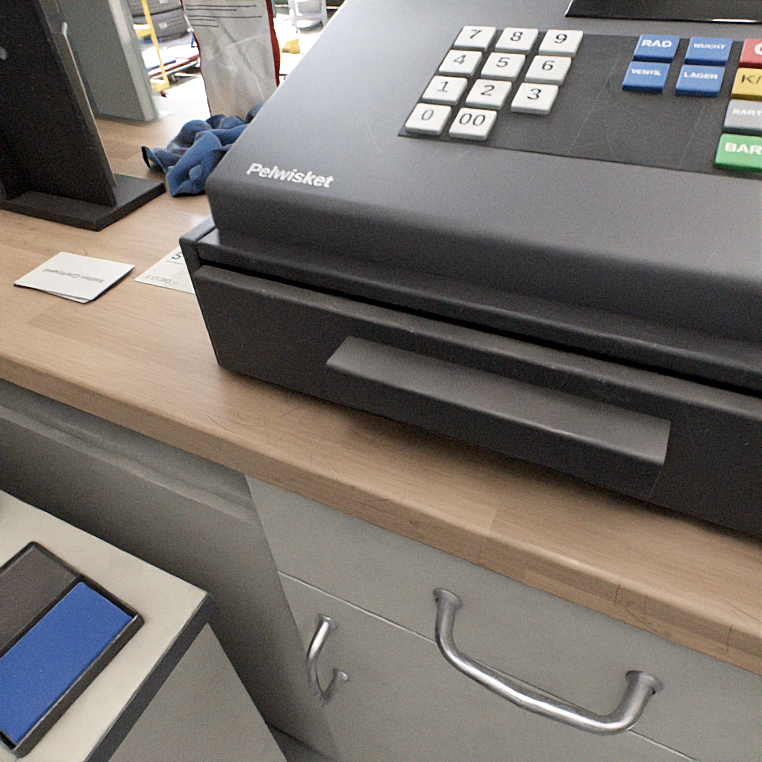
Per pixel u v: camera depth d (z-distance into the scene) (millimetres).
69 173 570
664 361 244
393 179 293
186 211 588
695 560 276
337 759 996
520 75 318
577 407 256
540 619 356
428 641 454
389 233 286
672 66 298
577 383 256
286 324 320
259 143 330
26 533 520
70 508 734
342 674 602
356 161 306
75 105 511
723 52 291
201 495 533
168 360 409
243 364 363
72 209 576
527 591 342
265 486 407
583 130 285
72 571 483
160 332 434
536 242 257
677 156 265
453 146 298
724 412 233
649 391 243
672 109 282
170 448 555
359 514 338
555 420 250
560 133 287
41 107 528
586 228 253
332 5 6329
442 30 356
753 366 230
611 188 263
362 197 291
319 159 313
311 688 528
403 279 289
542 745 487
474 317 274
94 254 530
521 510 302
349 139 317
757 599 260
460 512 302
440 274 289
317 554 442
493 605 371
